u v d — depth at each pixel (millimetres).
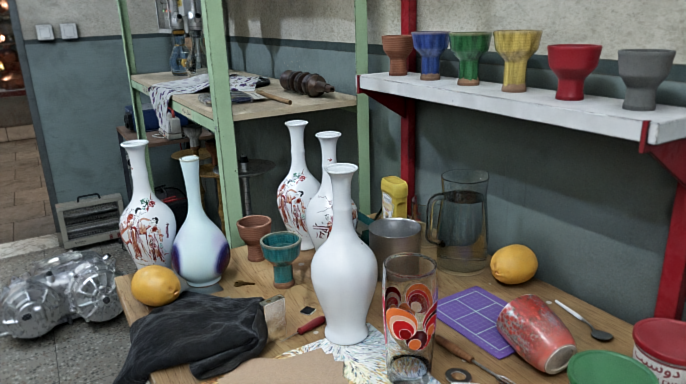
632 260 863
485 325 869
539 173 996
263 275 1066
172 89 1651
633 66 686
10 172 4860
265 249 974
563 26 893
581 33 866
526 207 1040
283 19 1826
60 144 3082
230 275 1070
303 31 1715
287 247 966
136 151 969
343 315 802
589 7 845
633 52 681
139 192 993
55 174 3110
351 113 1550
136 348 823
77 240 3122
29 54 2888
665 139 649
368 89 1171
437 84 1015
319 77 1416
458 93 925
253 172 1686
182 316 863
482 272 1050
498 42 869
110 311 2306
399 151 1377
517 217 1065
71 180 3163
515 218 1070
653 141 644
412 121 1286
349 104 1377
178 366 795
